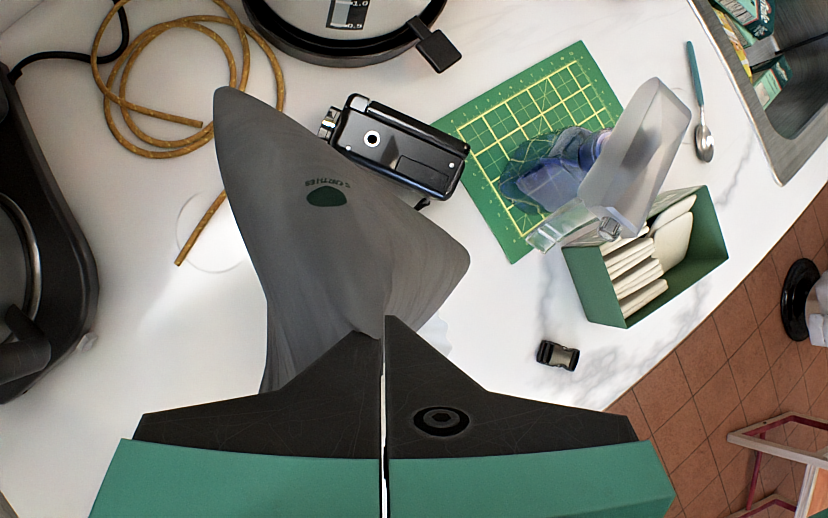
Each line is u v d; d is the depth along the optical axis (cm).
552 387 45.0
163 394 37.2
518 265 44.4
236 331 38.8
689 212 44.4
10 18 32.6
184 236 38.0
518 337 44.3
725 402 161.7
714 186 50.3
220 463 6.2
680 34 50.0
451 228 43.1
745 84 52.1
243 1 37.5
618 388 46.7
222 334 38.5
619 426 7.4
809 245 175.9
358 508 5.8
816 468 120.5
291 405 8.0
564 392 45.3
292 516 5.6
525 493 6.1
